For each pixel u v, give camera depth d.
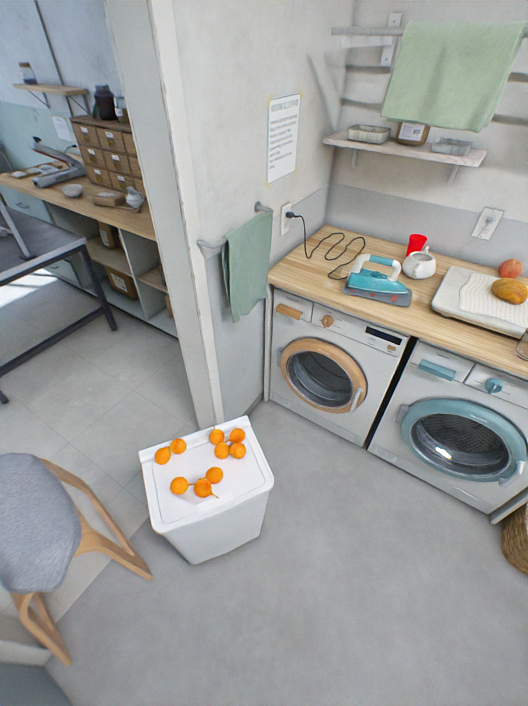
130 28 0.670
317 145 1.374
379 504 1.590
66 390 2.081
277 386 1.884
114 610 1.293
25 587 0.896
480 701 1.123
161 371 2.202
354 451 1.790
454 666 1.185
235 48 0.832
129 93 0.764
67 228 2.397
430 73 0.885
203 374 1.380
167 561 1.414
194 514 1.017
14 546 0.956
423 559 1.425
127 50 0.703
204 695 1.129
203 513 1.018
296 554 1.436
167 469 1.119
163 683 1.149
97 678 1.157
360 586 1.354
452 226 1.439
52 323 2.554
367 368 1.421
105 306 2.337
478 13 1.054
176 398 2.041
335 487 1.648
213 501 1.048
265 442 1.826
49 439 1.831
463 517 1.550
